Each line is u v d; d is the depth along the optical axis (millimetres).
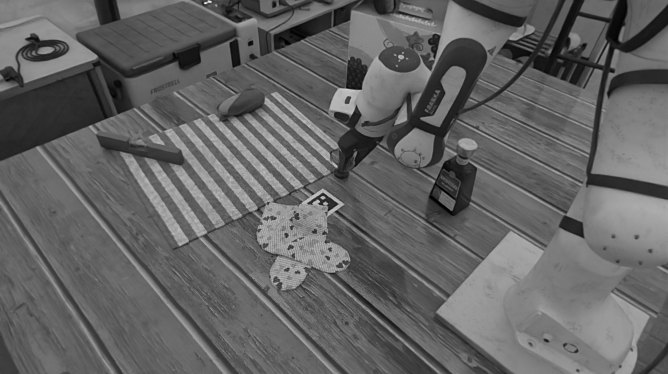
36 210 968
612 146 517
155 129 1191
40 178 1040
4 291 824
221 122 1219
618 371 733
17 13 1857
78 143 1136
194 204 994
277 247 910
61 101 1513
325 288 854
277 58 1499
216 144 1150
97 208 979
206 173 1069
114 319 791
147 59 1681
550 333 737
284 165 1101
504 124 1273
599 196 525
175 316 800
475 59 591
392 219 991
